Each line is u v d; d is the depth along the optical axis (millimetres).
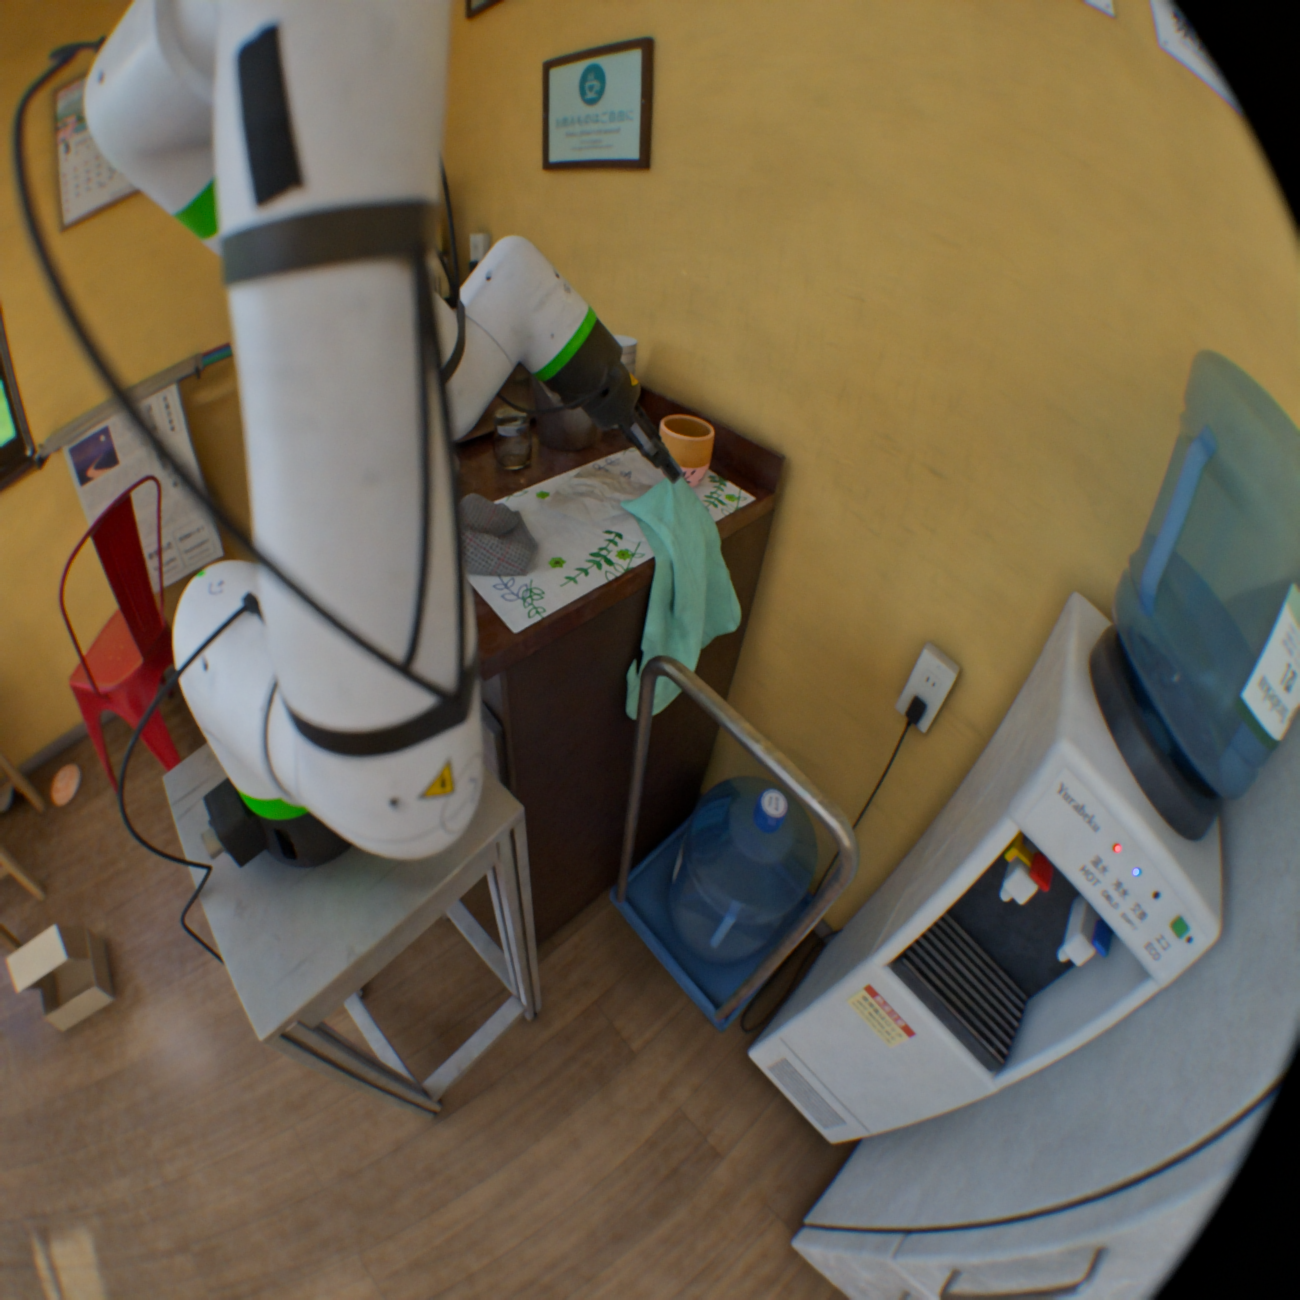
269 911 431
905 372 585
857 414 678
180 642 342
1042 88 210
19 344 794
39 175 577
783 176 596
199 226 237
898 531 689
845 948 781
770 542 918
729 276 762
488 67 946
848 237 565
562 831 906
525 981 830
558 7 708
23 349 813
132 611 1046
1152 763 224
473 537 633
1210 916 127
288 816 432
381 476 201
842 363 665
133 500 1174
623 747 898
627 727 870
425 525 203
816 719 960
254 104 108
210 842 423
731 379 852
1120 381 308
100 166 723
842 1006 621
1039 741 342
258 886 447
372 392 184
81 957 823
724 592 799
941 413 561
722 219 720
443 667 259
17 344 788
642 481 840
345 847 482
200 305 1201
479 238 1240
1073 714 300
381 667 233
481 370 526
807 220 603
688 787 1265
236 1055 881
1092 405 358
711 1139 824
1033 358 411
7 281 665
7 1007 699
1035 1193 193
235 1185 659
